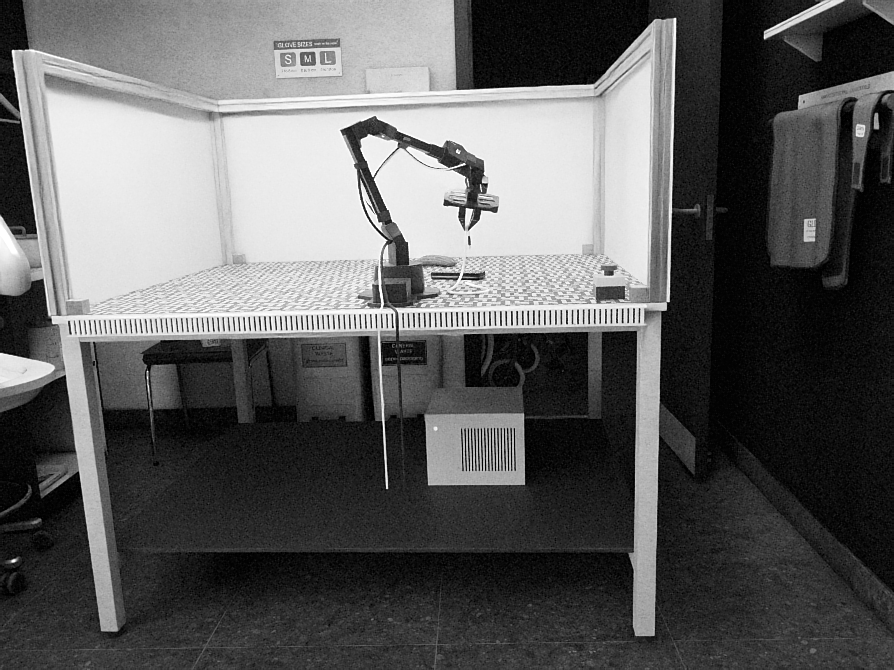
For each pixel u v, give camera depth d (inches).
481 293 79.09
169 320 72.40
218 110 114.47
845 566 87.25
